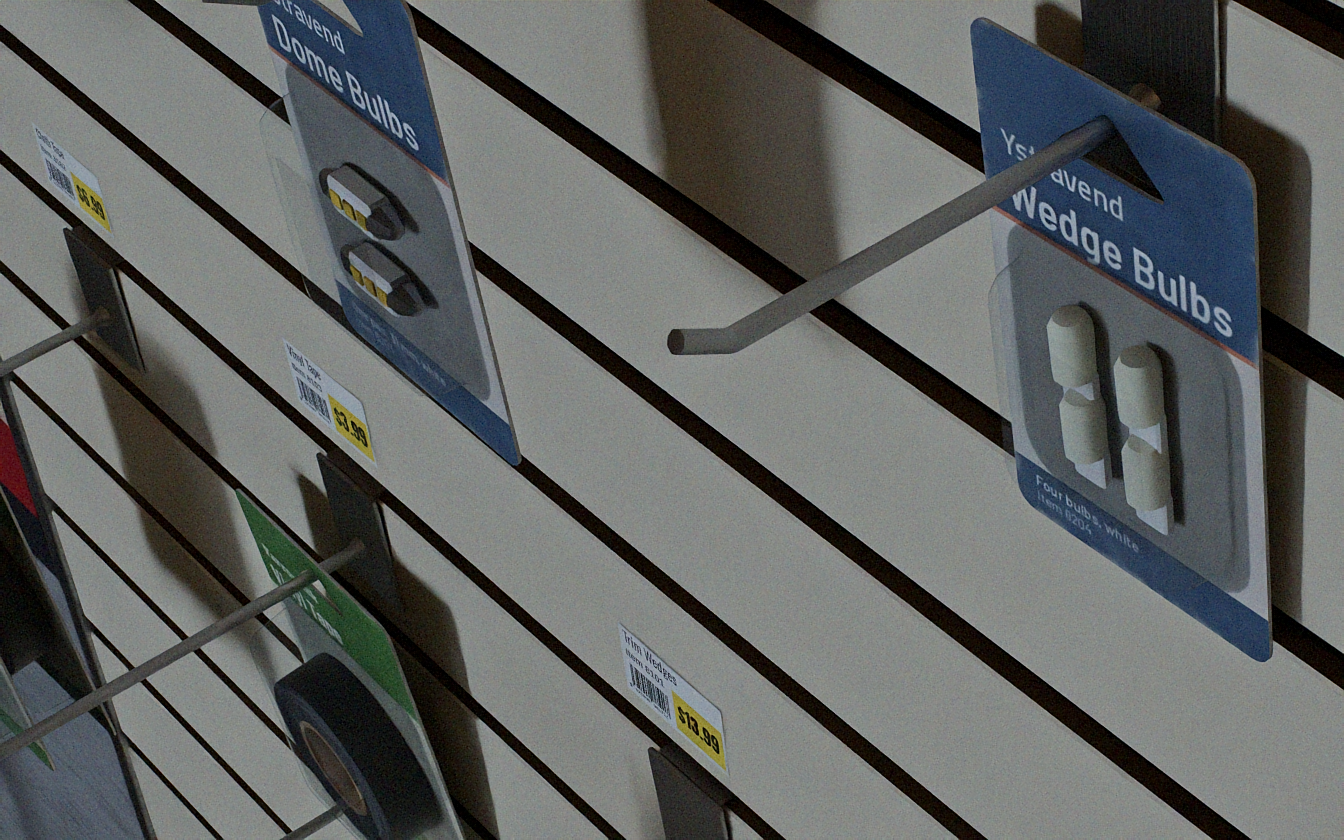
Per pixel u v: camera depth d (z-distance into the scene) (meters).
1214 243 0.598
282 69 0.727
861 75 0.708
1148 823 0.752
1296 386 0.620
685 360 0.836
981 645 0.787
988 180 0.594
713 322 0.812
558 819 1.091
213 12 0.992
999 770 0.802
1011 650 0.766
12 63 1.183
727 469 0.848
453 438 1.000
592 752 1.033
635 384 0.877
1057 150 0.599
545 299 0.924
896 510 0.780
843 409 0.777
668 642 0.937
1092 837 0.779
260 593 1.249
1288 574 0.653
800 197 0.744
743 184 0.764
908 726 0.833
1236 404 0.619
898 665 0.820
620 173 0.821
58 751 1.777
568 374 0.903
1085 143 0.601
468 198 0.901
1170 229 0.607
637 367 0.863
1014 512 0.733
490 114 0.862
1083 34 0.616
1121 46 0.608
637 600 0.941
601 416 0.898
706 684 0.929
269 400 1.132
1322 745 0.674
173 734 1.467
